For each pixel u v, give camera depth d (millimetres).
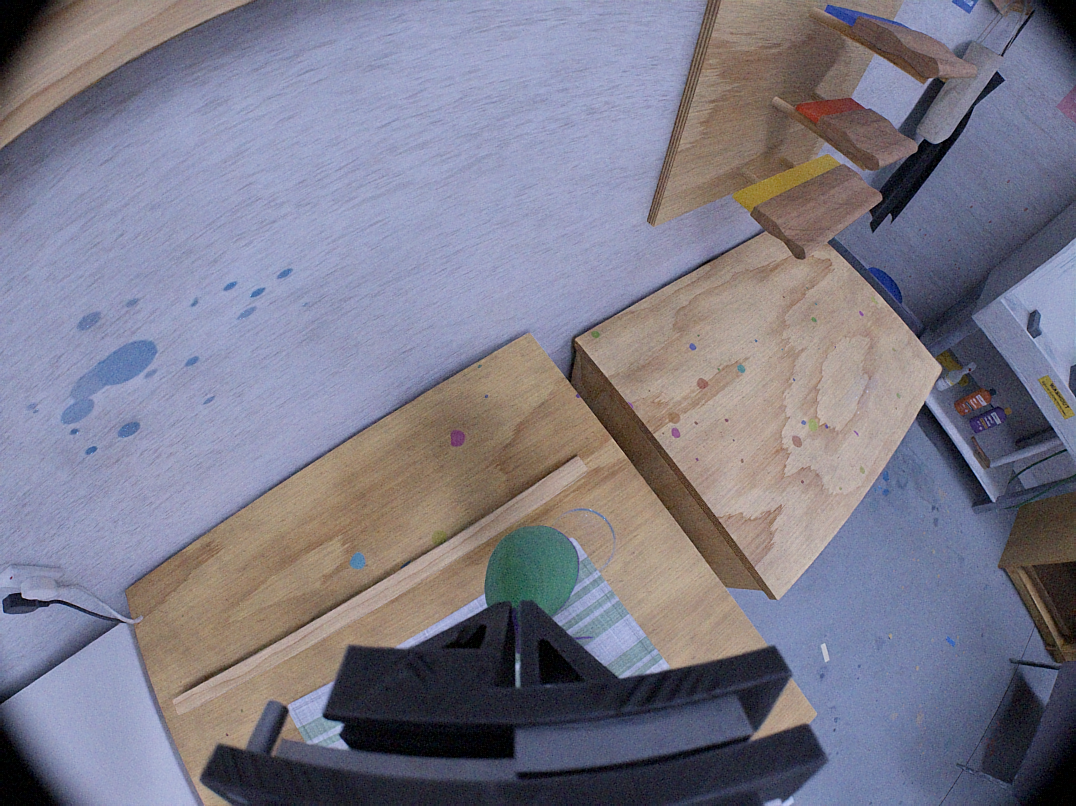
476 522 469
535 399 560
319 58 171
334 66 181
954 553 1300
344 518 483
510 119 296
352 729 56
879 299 819
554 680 100
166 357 254
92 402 220
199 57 127
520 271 494
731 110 411
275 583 439
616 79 311
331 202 263
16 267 121
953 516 1376
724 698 54
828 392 701
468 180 329
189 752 318
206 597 419
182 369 274
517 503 479
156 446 307
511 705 55
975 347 1498
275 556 454
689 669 59
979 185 1120
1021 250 1019
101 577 364
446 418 545
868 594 1256
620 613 442
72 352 183
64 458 225
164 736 342
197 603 413
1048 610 1045
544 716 53
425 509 493
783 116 481
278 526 471
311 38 158
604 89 316
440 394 560
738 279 810
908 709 1027
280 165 212
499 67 247
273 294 292
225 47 132
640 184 480
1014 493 1158
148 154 145
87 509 280
